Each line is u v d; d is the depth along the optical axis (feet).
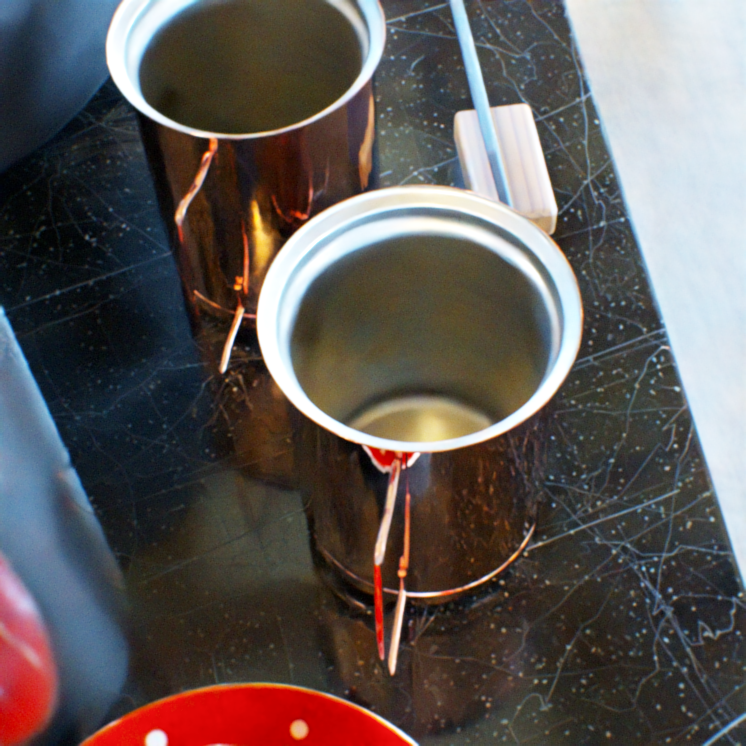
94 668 1.360
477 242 1.342
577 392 1.641
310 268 1.322
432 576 1.408
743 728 1.408
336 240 1.333
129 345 1.700
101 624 1.356
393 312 1.459
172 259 1.773
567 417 1.622
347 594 1.505
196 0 1.552
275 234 1.525
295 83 1.682
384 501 1.279
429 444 1.181
